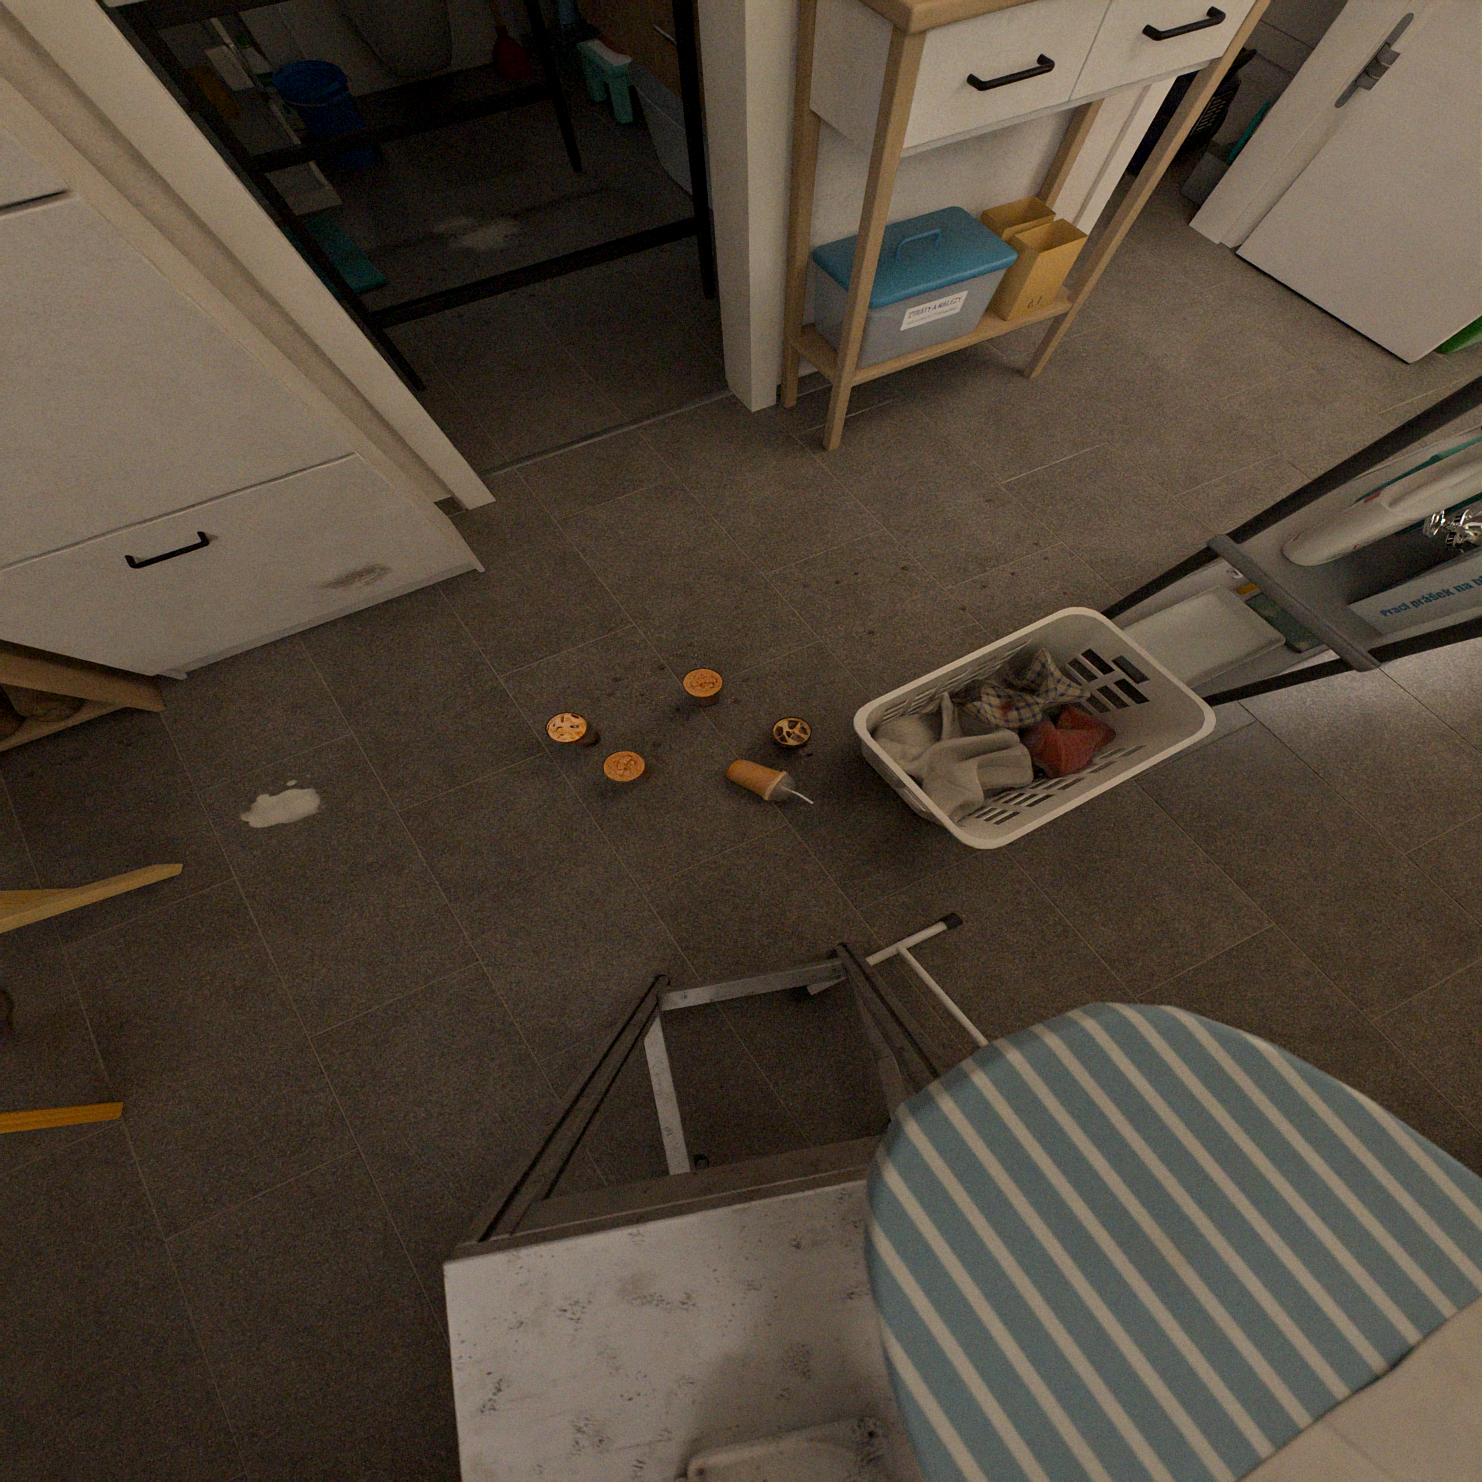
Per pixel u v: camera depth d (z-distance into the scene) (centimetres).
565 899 109.4
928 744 107.2
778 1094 99.2
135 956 106.4
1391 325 148.3
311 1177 95.5
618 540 134.7
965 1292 24.6
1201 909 108.5
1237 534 80.7
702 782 116.4
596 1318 35.2
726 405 147.4
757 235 103.4
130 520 83.6
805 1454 32.5
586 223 169.3
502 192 173.8
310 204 169.4
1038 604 129.1
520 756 118.2
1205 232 166.4
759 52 79.0
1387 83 125.0
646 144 180.8
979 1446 23.0
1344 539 73.7
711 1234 36.5
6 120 48.6
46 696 109.8
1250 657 111.7
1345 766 117.2
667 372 151.0
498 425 145.5
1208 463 141.3
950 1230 25.3
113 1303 90.4
